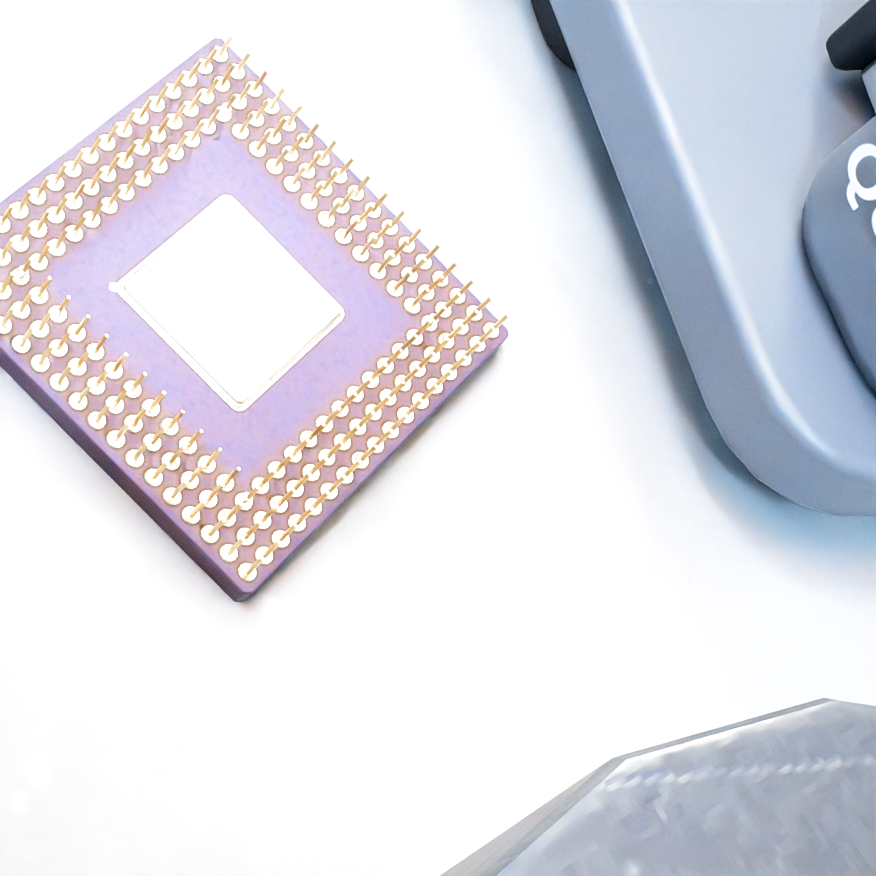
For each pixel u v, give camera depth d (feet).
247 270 0.730
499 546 0.744
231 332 0.719
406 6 0.816
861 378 0.757
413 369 0.733
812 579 0.795
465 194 0.794
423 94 0.803
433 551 0.733
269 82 0.777
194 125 0.745
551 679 0.733
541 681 0.731
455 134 0.803
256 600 0.699
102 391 0.693
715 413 0.765
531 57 0.832
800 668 0.778
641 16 0.777
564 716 0.730
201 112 0.749
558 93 0.831
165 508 0.687
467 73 0.816
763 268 0.757
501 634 0.732
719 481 0.794
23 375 0.687
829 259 0.744
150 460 0.691
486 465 0.754
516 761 0.716
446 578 0.731
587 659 0.742
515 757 0.717
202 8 0.777
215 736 0.676
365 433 0.728
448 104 0.807
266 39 0.783
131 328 0.706
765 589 0.784
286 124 0.761
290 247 0.743
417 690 0.711
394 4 0.814
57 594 0.672
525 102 0.822
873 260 0.726
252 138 0.753
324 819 0.681
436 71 0.810
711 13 0.792
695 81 0.776
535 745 0.721
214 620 0.690
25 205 0.706
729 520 0.789
